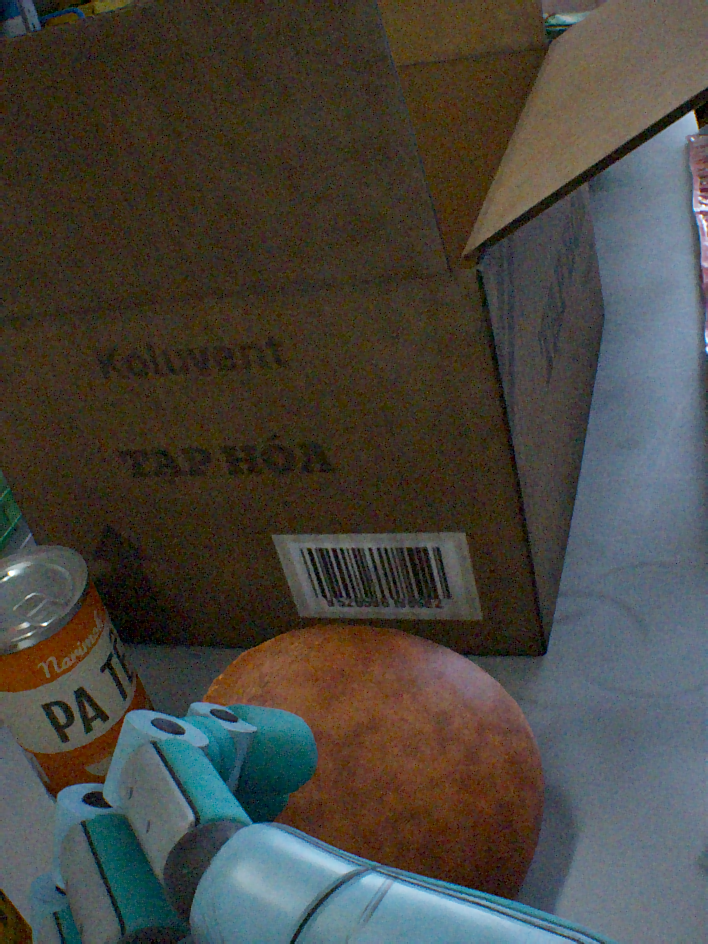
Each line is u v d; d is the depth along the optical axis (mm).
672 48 334
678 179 759
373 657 321
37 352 387
